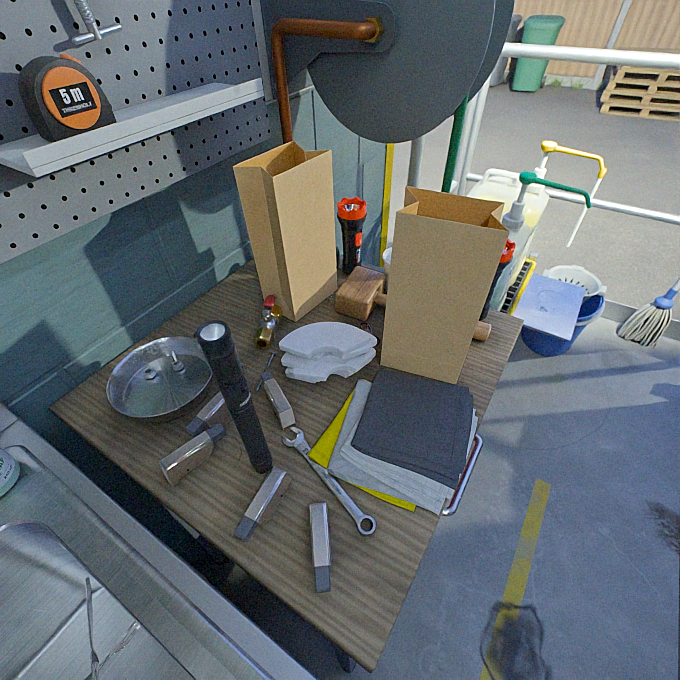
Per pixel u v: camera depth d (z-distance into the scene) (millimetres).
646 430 1459
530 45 1384
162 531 922
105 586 376
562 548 1179
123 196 515
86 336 571
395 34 569
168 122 431
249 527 401
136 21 451
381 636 360
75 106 378
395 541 418
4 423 502
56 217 457
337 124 904
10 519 422
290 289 617
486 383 568
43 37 386
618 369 1672
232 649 337
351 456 472
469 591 1105
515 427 1480
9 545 433
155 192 578
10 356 493
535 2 6797
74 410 549
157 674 502
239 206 735
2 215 412
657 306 1641
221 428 487
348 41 592
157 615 357
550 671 979
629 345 1771
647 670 977
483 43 519
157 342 589
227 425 526
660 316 1649
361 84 642
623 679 966
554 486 1315
